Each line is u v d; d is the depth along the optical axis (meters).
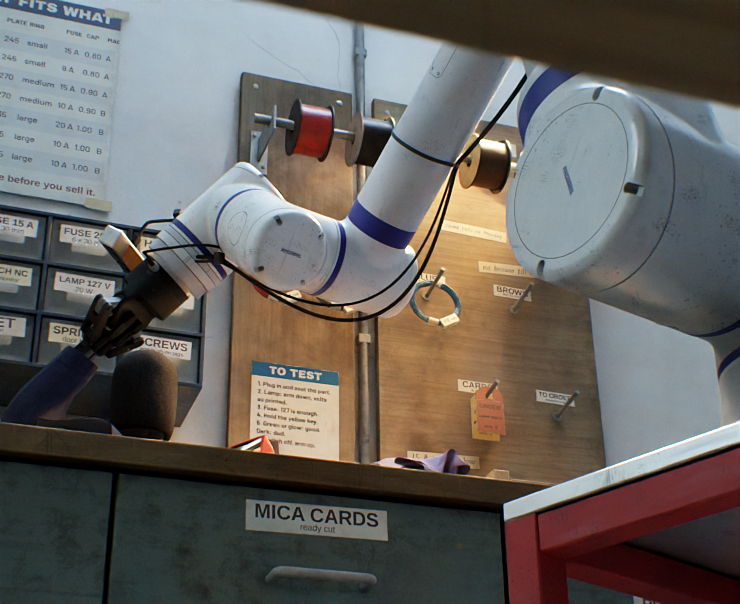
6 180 2.166
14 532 1.375
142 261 1.681
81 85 2.298
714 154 0.997
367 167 2.436
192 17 2.454
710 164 0.986
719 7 0.141
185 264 1.650
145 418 1.773
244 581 1.435
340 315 2.245
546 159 1.036
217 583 1.424
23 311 1.899
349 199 2.360
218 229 1.627
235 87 2.416
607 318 2.467
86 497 1.418
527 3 0.140
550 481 2.238
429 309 2.312
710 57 0.149
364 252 1.622
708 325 1.054
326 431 2.136
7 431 1.404
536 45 0.146
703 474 0.928
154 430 1.786
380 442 2.162
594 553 1.072
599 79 1.038
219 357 2.159
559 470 2.254
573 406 2.322
